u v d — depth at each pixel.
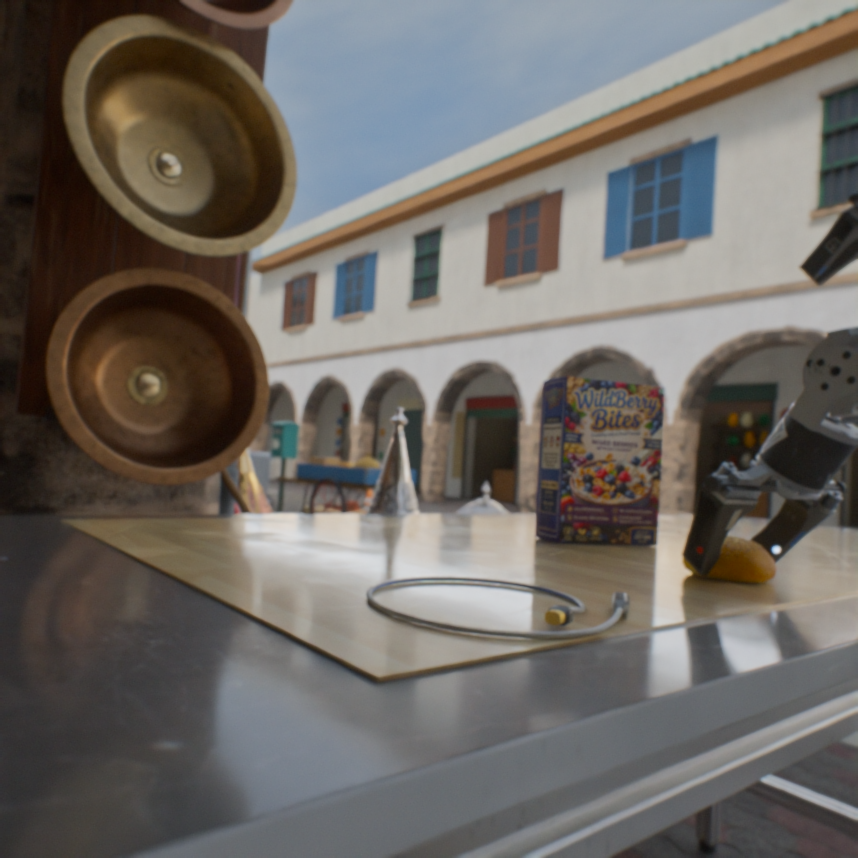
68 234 1.307
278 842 0.172
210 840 0.161
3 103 1.459
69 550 0.555
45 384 1.299
